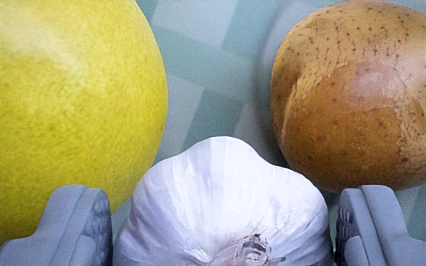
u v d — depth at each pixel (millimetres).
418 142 221
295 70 235
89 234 131
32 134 175
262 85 279
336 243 150
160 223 137
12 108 171
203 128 276
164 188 140
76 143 183
